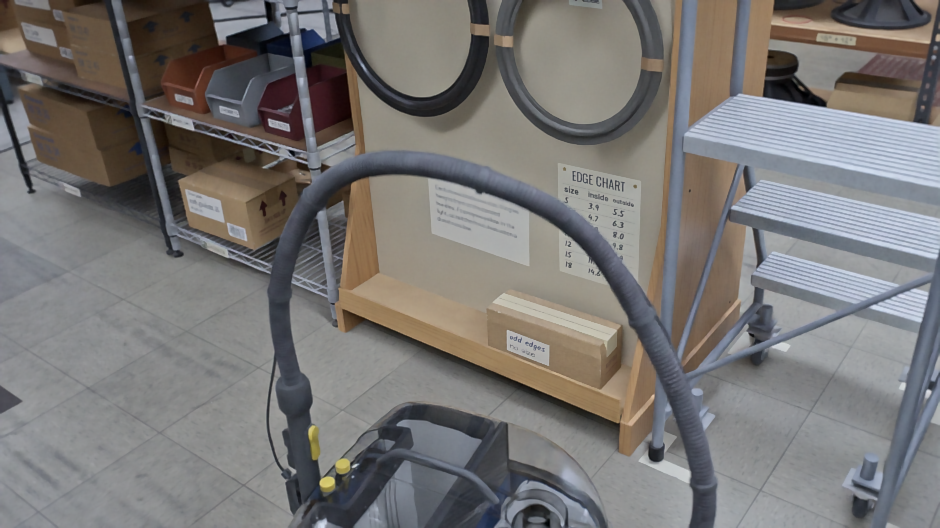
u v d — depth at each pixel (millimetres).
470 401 2112
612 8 1652
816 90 3522
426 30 1957
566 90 1795
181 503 1863
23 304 2613
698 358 2121
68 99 3019
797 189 1880
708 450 1111
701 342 2125
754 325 2141
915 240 1665
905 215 1760
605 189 1839
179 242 2817
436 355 2284
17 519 1846
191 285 2661
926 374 1589
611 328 1934
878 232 1699
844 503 1771
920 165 1358
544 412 2063
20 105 4249
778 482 1830
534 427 2019
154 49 2668
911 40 2729
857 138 1462
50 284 2709
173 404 2159
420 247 2283
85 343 2414
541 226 1994
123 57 2524
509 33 1769
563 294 2041
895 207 2876
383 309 2233
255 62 2490
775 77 3235
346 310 2371
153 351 2364
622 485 1845
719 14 1686
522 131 1911
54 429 2098
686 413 1098
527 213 2003
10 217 3147
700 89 1710
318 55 2480
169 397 2185
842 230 1714
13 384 2265
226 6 5823
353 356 2298
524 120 1895
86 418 2129
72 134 3031
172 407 2149
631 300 1084
